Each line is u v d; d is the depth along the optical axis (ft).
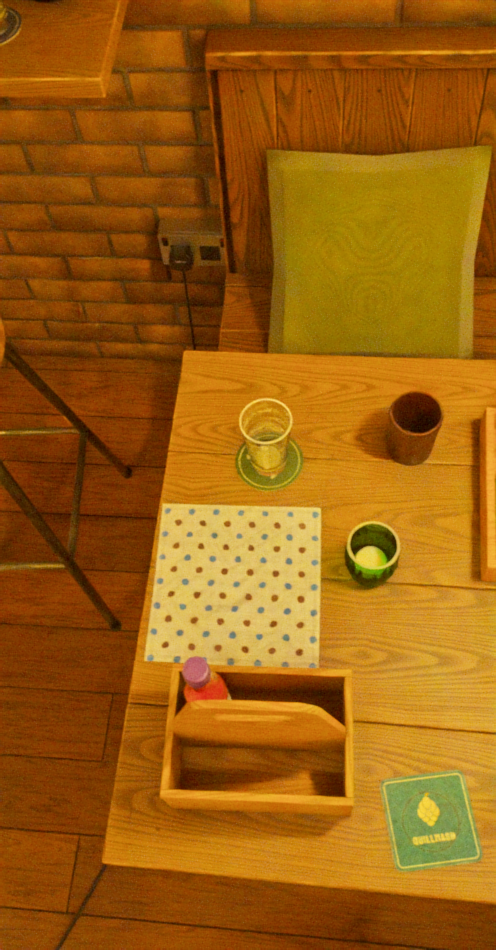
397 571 3.524
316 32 4.411
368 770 3.166
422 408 3.671
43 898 5.291
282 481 3.754
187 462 3.838
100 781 5.593
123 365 7.171
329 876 3.010
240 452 3.839
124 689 5.867
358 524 3.636
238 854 3.062
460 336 5.014
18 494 4.700
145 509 6.512
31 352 7.213
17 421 6.973
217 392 4.007
